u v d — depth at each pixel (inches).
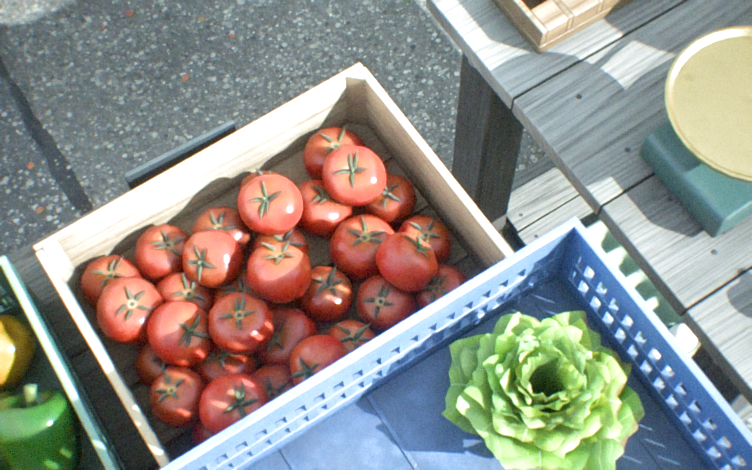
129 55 90.03
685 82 42.38
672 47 49.46
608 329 40.06
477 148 59.31
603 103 48.27
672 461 38.83
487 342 37.48
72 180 85.09
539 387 38.32
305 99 46.87
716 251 45.10
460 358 37.74
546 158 71.77
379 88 46.96
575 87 48.64
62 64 89.76
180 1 92.27
